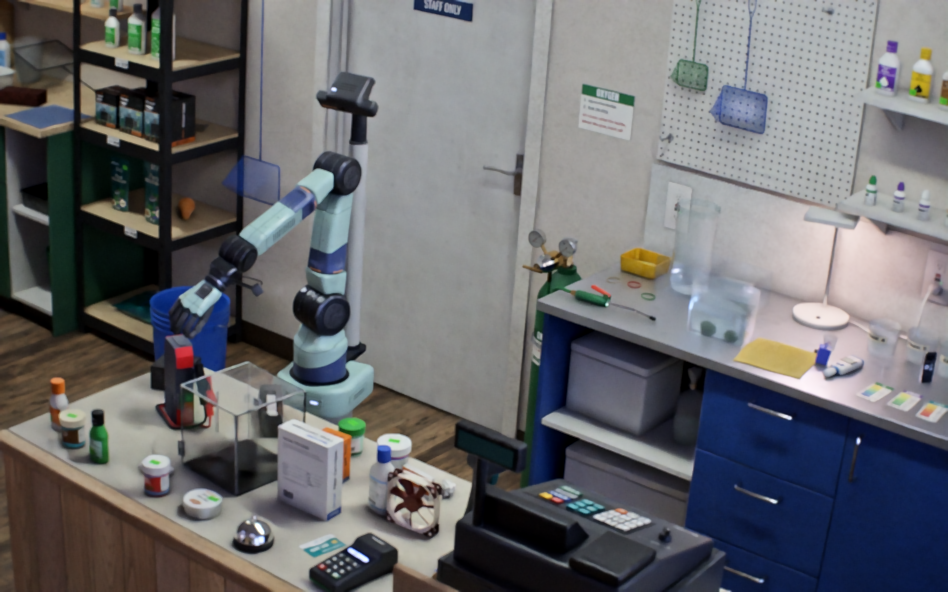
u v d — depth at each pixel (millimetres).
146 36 5625
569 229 5047
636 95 4746
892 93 4077
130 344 5993
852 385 4015
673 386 4619
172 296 5741
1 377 5732
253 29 5694
